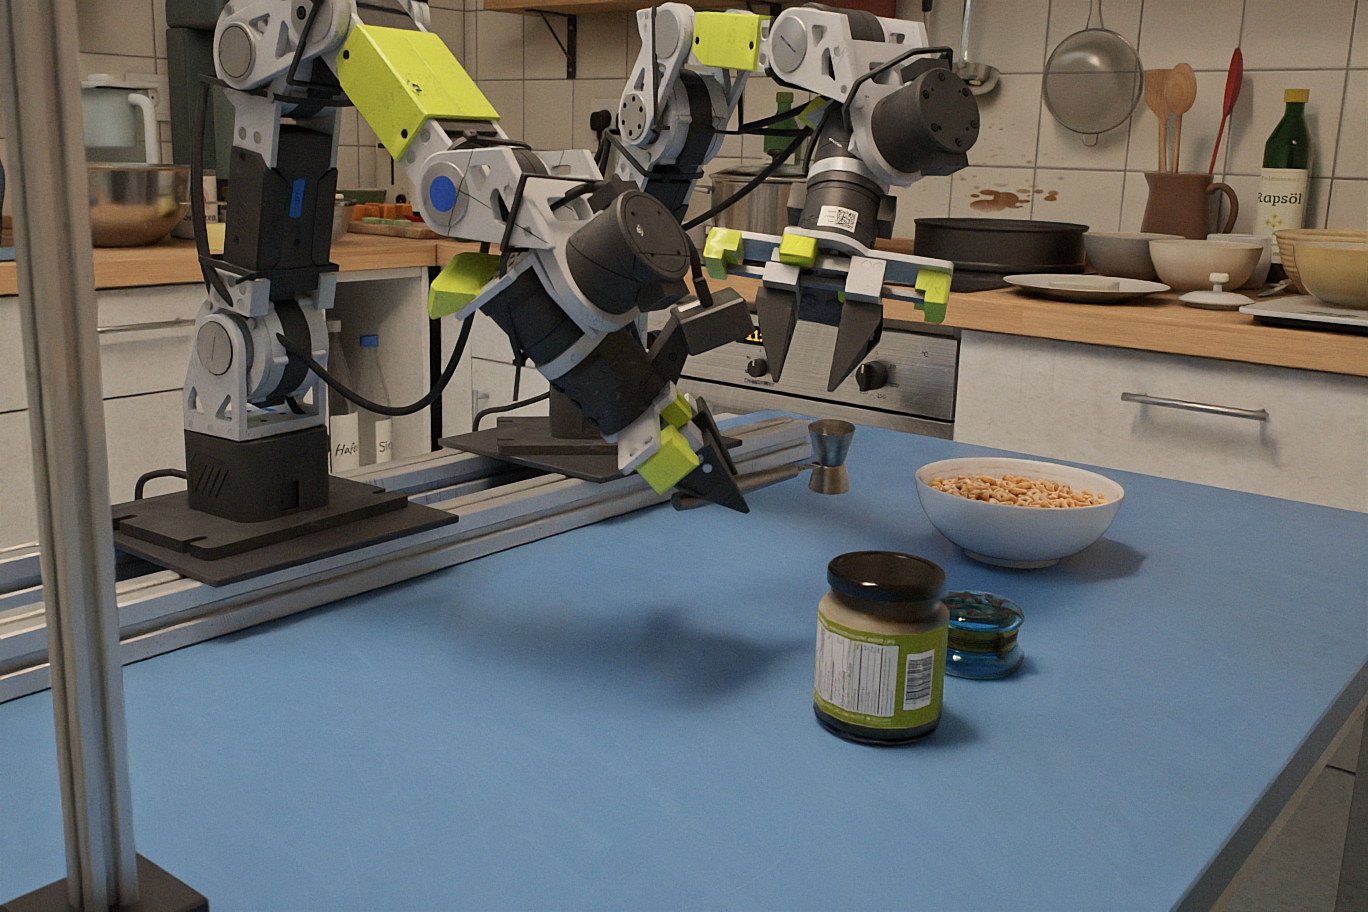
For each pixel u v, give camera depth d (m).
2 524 1.725
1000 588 0.990
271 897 0.562
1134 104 1.990
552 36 2.774
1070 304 1.545
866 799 0.662
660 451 0.725
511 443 1.173
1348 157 1.846
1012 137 2.158
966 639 0.812
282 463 0.921
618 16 2.651
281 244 0.878
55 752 0.687
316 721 0.732
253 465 0.903
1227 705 0.788
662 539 1.088
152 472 1.033
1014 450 1.599
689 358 1.904
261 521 0.914
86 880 0.520
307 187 0.880
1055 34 2.086
